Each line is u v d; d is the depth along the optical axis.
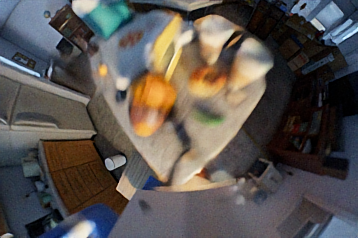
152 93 0.148
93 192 0.567
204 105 0.247
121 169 1.093
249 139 1.078
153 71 0.165
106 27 0.258
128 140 1.154
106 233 0.066
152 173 0.337
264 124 1.095
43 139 0.352
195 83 0.236
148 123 0.165
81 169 0.630
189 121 0.243
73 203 0.306
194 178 0.327
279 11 0.579
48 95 0.491
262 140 1.068
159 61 0.167
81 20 0.884
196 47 0.281
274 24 0.862
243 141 1.080
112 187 0.829
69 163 0.531
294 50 0.932
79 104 1.062
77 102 1.033
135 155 0.351
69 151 0.613
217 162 1.060
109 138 1.172
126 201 0.819
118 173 1.084
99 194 0.609
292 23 0.722
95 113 1.254
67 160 0.529
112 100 0.266
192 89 0.256
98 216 0.084
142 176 0.336
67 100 0.823
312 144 0.481
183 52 0.279
